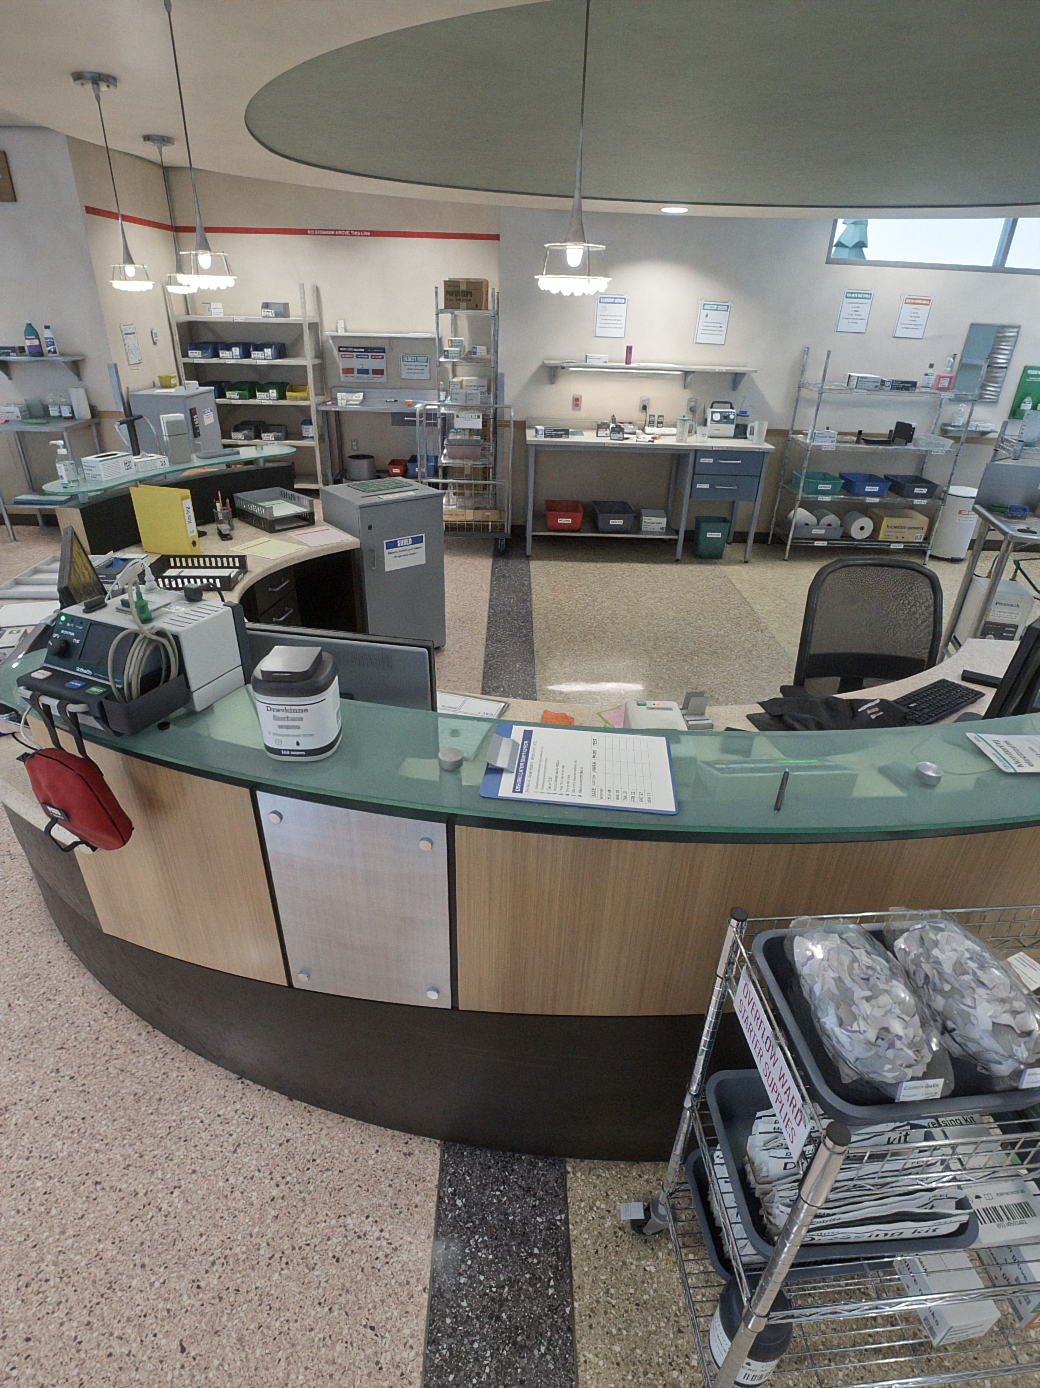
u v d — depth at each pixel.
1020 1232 1.042
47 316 5.263
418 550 3.691
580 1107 1.548
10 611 2.477
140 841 1.465
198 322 6.707
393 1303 1.392
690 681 3.812
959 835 1.204
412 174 3.698
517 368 5.469
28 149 4.763
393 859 1.256
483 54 1.890
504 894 1.253
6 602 2.559
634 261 5.125
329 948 1.413
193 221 6.310
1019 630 3.571
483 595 4.847
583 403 5.595
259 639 1.520
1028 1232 1.042
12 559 5.246
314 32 1.723
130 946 1.741
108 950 1.839
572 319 5.307
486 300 6.172
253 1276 1.423
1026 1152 1.137
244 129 2.734
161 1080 1.783
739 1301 1.116
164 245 6.158
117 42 1.805
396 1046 1.529
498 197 4.306
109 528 3.044
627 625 4.461
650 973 1.323
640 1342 1.348
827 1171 0.783
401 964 1.387
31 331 5.191
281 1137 1.671
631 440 5.262
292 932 1.421
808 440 5.427
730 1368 1.069
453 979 1.389
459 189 4.051
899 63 1.823
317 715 1.157
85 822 1.250
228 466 6.945
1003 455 5.794
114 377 5.472
